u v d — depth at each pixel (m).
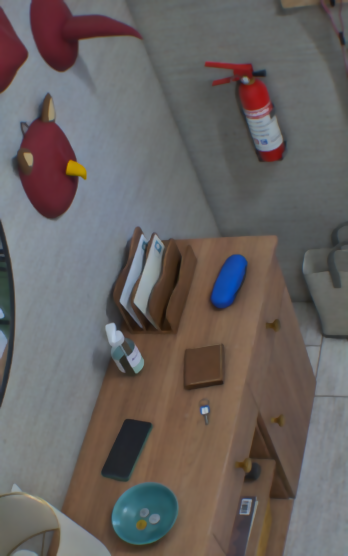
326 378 2.960
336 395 2.906
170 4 2.309
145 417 2.098
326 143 2.569
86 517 1.982
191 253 2.316
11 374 1.839
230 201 2.877
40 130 1.887
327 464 2.762
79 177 2.104
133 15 2.370
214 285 2.238
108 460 2.046
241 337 2.146
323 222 2.841
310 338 3.084
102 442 2.095
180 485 1.951
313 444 2.824
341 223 2.734
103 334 2.220
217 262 2.324
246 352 2.114
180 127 2.671
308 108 2.481
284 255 3.020
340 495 2.680
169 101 2.597
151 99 2.489
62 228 2.032
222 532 1.968
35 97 1.916
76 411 2.093
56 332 2.008
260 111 2.423
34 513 1.635
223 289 2.206
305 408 2.645
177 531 1.883
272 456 2.387
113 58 2.267
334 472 2.736
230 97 2.525
